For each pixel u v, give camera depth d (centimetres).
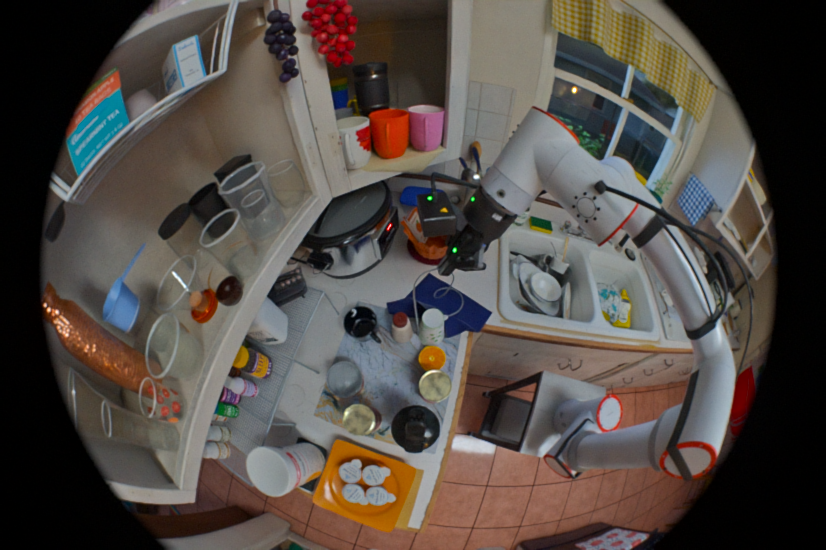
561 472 33.6
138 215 20.5
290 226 35.9
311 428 46.8
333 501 32.7
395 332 57.1
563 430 48.7
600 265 84.2
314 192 40.5
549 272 80.4
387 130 38.7
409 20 42.0
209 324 24.6
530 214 92.8
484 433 96.7
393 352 60.1
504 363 101.4
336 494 34.8
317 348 60.7
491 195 27.6
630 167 20.8
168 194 27.1
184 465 11.1
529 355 85.6
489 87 57.4
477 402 125.7
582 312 70.8
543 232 85.4
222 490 70.1
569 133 18.8
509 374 117.9
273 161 37.5
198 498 53.9
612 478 67.1
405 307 68.1
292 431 45.7
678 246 14.4
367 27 45.4
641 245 20.5
